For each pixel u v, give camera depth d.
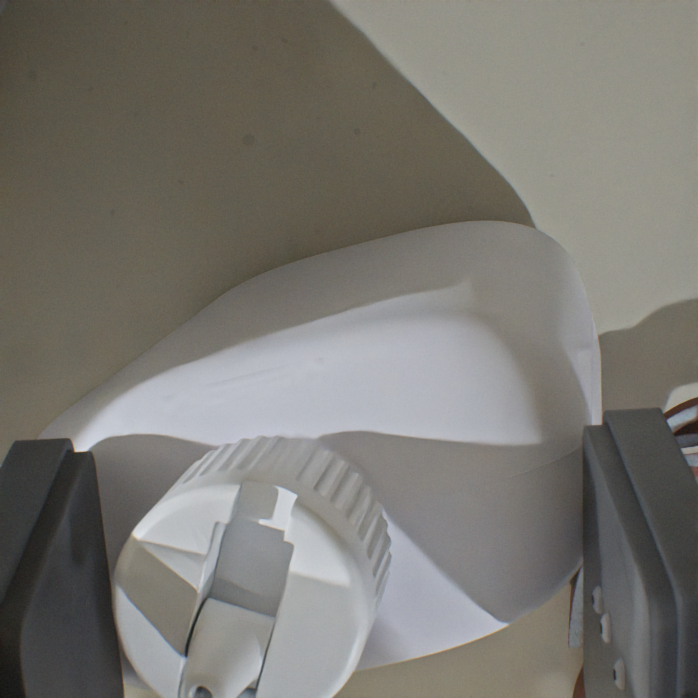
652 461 0.136
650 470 0.134
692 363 0.230
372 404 0.150
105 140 0.237
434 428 0.149
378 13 0.227
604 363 0.232
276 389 0.151
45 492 0.138
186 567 0.132
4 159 0.240
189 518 0.131
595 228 0.229
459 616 0.153
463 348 0.150
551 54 0.225
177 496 0.131
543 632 0.242
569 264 0.214
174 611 0.133
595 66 0.224
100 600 0.150
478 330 0.151
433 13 0.226
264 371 0.152
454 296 0.163
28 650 0.120
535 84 0.226
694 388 0.231
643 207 0.227
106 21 0.233
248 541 0.138
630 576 0.124
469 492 0.150
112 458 0.155
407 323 0.152
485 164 0.229
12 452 0.146
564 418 0.153
